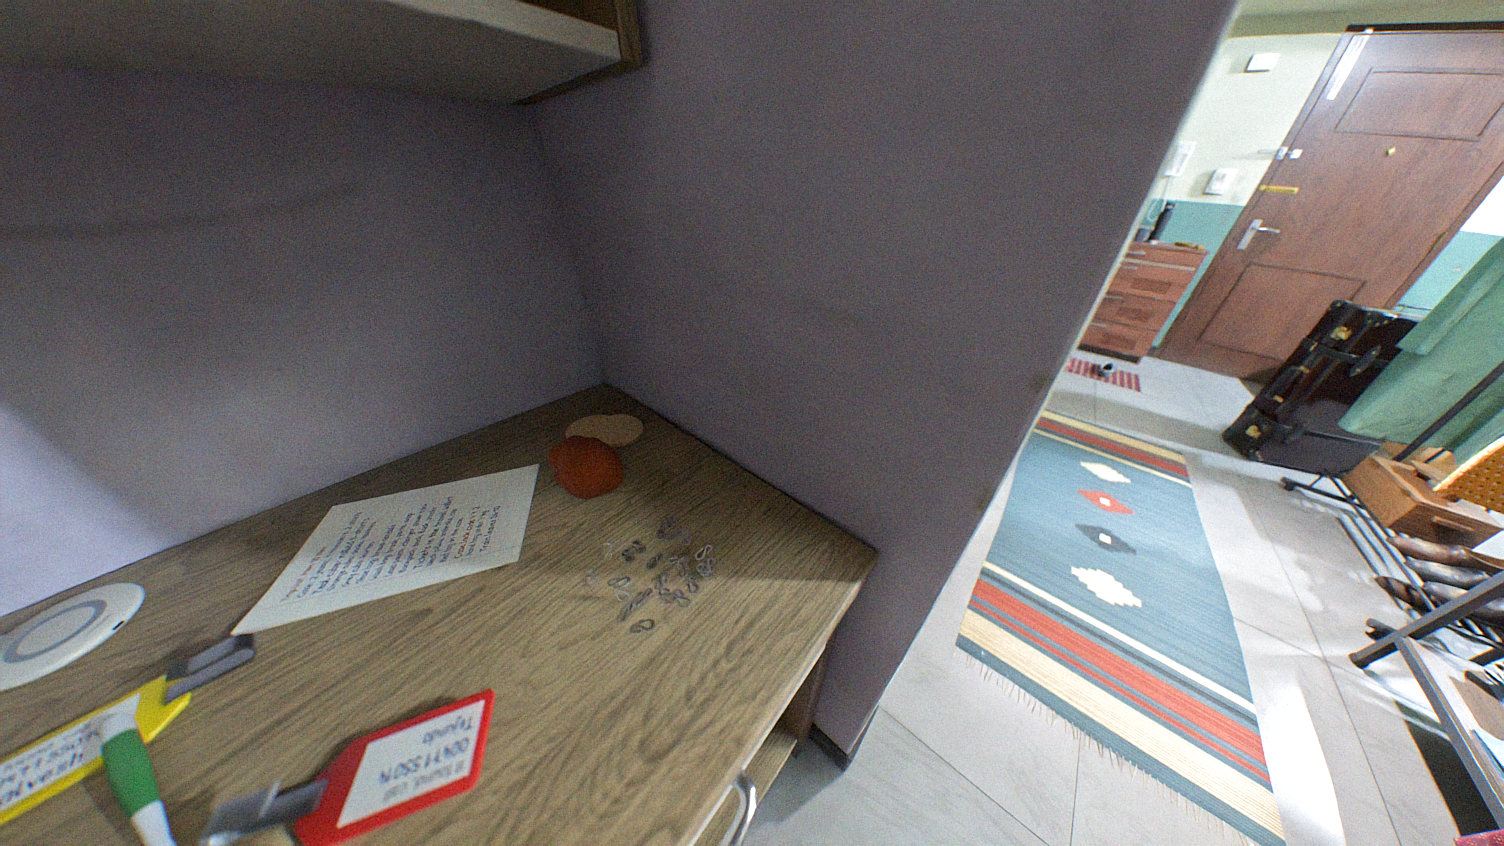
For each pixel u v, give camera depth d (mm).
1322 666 870
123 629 246
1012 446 227
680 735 221
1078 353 2812
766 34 216
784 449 385
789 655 264
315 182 314
